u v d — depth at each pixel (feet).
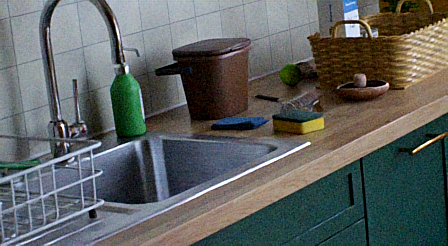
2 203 6.794
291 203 6.994
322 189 7.319
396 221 8.135
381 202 7.892
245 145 7.560
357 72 8.876
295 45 10.340
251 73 9.818
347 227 7.553
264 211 6.768
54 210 6.245
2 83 7.573
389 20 9.930
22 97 7.723
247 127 7.953
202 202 6.305
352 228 7.591
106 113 8.397
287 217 7.012
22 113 7.730
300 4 10.381
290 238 7.048
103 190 7.725
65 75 8.043
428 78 9.049
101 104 8.350
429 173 8.519
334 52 8.945
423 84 8.835
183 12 9.056
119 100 8.041
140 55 7.883
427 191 8.506
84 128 7.733
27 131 7.774
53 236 6.023
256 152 7.516
